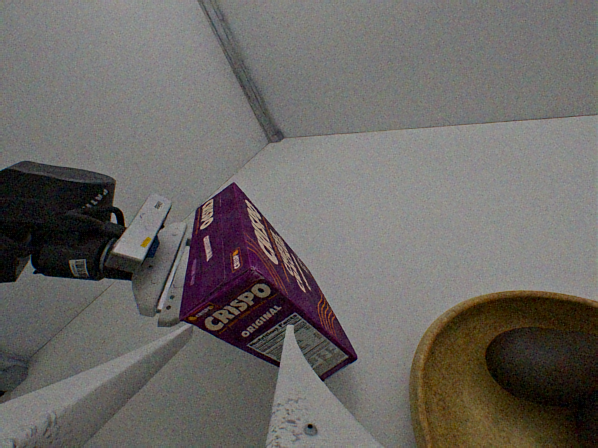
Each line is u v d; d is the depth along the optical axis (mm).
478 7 427
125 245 193
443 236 383
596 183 347
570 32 389
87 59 567
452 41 482
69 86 553
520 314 245
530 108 488
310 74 728
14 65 486
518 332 209
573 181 363
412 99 609
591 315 214
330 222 515
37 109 522
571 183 362
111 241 240
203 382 364
